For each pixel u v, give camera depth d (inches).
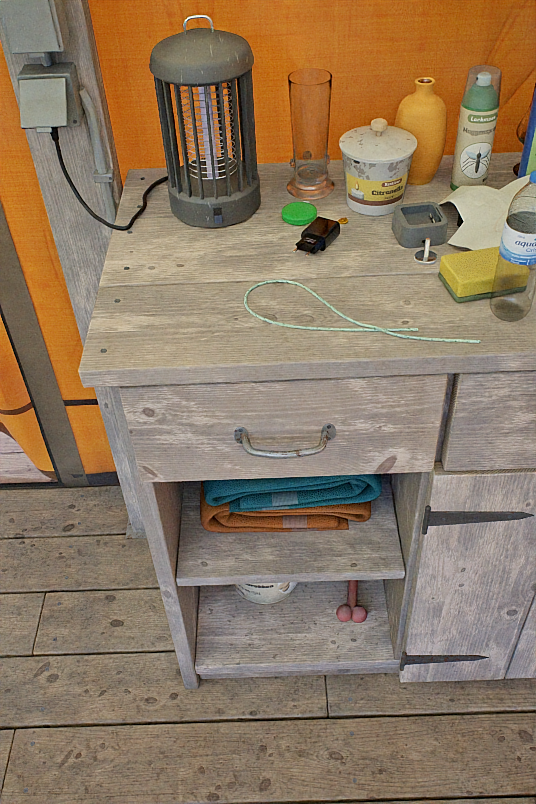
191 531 52.23
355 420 37.66
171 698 59.38
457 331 35.40
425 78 42.23
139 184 46.61
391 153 40.19
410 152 40.41
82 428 69.94
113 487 74.89
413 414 37.44
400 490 50.51
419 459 39.72
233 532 51.81
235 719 58.31
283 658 57.60
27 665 61.83
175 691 59.77
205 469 40.01
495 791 53.64
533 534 44.35
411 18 46.04
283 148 51.64
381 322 36.09
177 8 45.42
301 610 60.43
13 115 49.71
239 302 37.67
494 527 43.84
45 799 54.45
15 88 42.52
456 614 50.29
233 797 54.04
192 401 36.61
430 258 39.36
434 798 53.92
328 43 46.98
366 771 54.94
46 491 74.87
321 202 44.23
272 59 47.61
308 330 35.88
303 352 34.77
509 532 44.19
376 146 40.50
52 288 59.15
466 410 37.30
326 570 49.59
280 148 51.64
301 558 50.33
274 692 59.39
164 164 52.13
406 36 46.76
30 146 44.86
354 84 48.76
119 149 51.43
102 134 44.41
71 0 39.45
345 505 50.57
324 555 50.42
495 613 50.27
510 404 37.06
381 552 50.39
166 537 46.88
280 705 58.63
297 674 60.01
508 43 47.11
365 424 37.87
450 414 38.28
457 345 34.69
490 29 46.52
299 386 36.03
